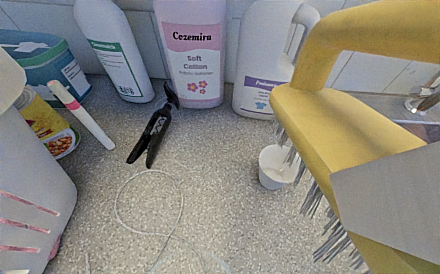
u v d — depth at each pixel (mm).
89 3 246
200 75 318
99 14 253
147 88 370
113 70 324
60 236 223
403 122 405
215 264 220
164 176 288
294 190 286
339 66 410
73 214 245
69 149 302
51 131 267
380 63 401
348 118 88
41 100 255
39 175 184
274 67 276
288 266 223
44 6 329
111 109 375
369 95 454
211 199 269
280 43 246
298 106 100
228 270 216
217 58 301
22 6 330
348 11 72
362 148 64
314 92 127
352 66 409
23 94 246
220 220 252
